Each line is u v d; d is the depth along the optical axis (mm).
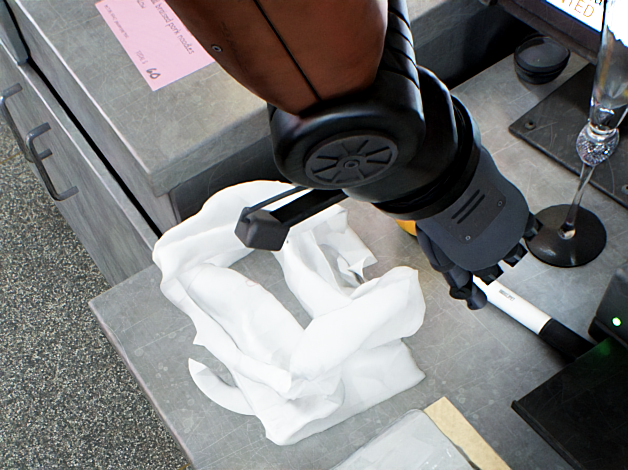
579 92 798
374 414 689
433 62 834
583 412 636
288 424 685
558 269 726
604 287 713
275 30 297
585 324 701
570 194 758
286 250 710
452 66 855
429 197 435
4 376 1717
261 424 698
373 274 748
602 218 743
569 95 799
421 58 820
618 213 743
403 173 407
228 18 288
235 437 696
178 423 709
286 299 749
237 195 702
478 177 465
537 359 692
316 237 730
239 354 667
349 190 423
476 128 434
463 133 427
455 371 697
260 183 719
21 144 1234
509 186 482
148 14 809
